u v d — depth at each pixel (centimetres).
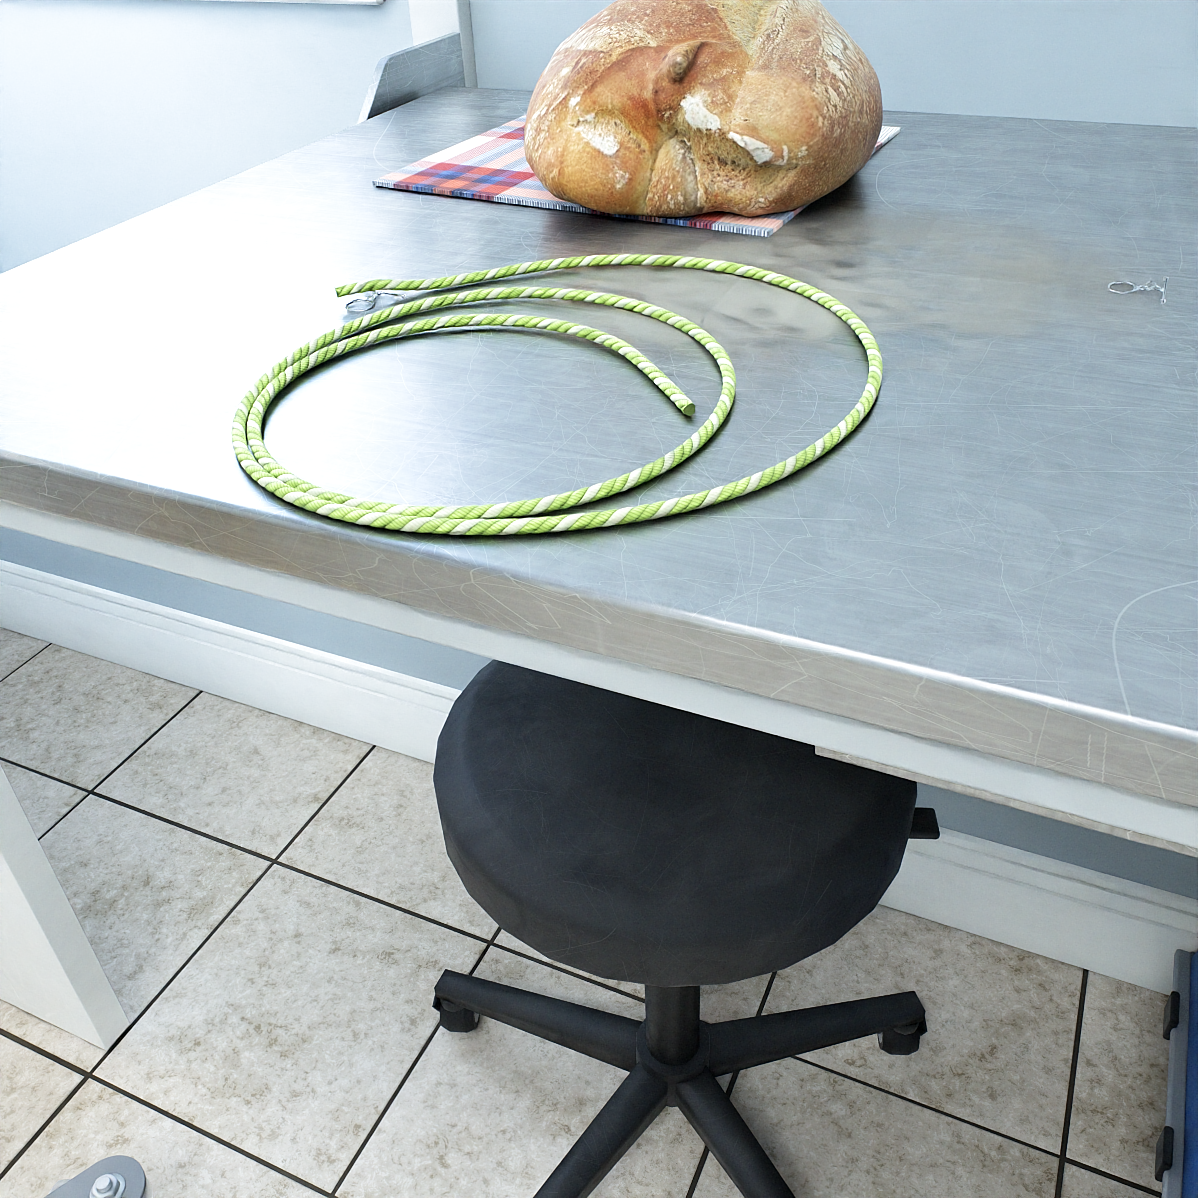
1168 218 55.7
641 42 55.3
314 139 105.6
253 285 53.7
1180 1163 90.8
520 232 58.4
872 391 40.4
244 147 109.5
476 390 43.1
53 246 128.7
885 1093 111.0
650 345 45.8
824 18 57.5
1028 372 42.2
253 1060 116.9
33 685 169.2
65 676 170.6
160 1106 113.3
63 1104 114.0
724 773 75.7
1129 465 36.3
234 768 152.6
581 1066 114.7
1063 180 61.5
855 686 29.7
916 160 66.0
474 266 54.5
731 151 55.1
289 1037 118.9
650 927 67.3
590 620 32.5
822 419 39.9
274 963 126.6
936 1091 110.9
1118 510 34.2
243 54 103.7
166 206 65.1
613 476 37.2
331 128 104.1
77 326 50.4
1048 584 31.3
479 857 72.6
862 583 31.7
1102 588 31.0
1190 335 44.3
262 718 160.8
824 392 41.6
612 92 55.8
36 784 151.8
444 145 73.7
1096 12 74.1
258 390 43.1
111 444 40.8
